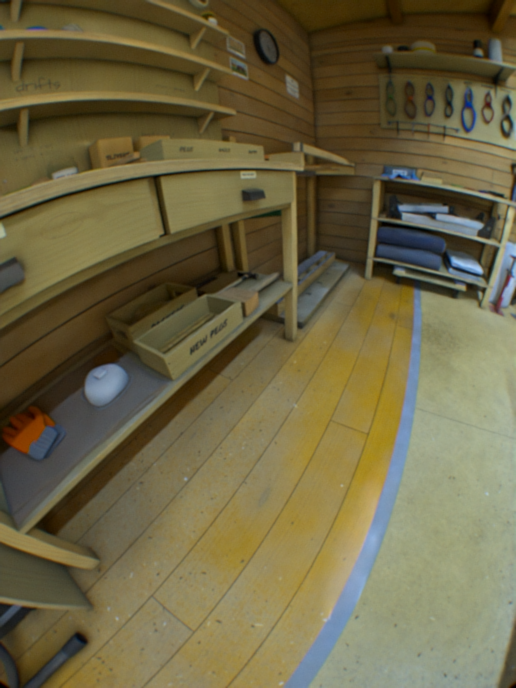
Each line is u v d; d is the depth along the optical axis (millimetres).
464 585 284
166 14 317
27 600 165
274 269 1667
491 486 477
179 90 574
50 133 343
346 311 1401
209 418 856
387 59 867
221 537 515
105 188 288
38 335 543
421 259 1443
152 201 384
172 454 735
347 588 373
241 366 1079
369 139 1440
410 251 1483
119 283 750
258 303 849
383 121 1281
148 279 850
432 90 912
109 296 735
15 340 481
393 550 428
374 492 575
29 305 255
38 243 232
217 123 776
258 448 744
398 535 458
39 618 219
